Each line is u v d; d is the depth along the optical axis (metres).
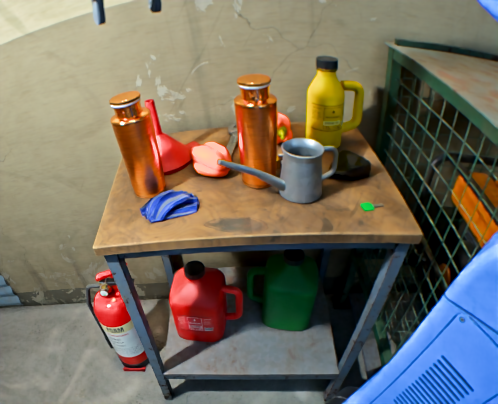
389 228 0.515
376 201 0.557
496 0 0.060
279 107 0.781
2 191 1.186
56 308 1.737
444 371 0.216
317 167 0.543
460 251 0.649
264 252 1.240
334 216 0.564
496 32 0.381
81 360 1.520
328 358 0.994
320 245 0.590
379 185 0.578
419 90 0.607
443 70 0.399
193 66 0.738
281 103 0.770
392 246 0.545
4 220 1.310
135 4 0.621
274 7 0.565
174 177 0.753
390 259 0.573
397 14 0.475
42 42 0.724
